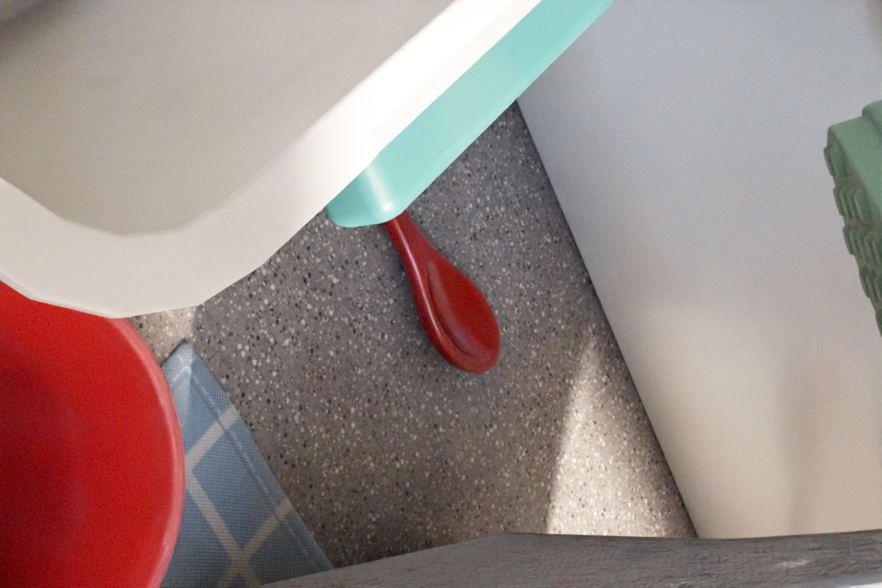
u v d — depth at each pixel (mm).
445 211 724
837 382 751
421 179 409
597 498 787
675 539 641
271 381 642
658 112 728
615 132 745
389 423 688
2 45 538
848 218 159
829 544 545
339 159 388
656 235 762
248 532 625
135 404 483
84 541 489
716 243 747
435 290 705
